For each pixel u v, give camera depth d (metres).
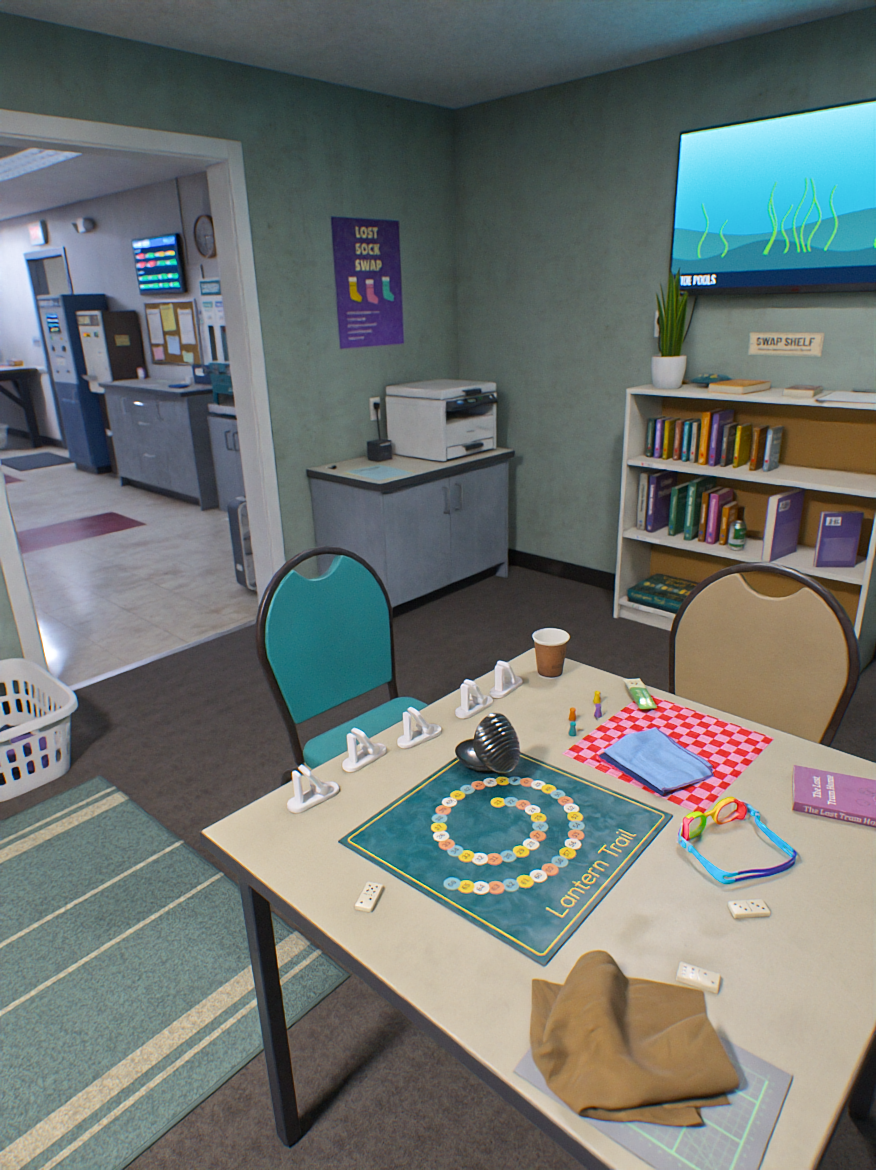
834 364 3.119
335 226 3.642
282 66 3.198
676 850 1.150
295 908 1.064
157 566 4.795
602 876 1.099
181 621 3.950
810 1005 0.896
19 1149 1.484
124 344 6.818
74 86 2.719
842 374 3.109
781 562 3.194
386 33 2.839
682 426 3.430
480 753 1.289
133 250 6.504
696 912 1.035
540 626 3.757
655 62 3.267
